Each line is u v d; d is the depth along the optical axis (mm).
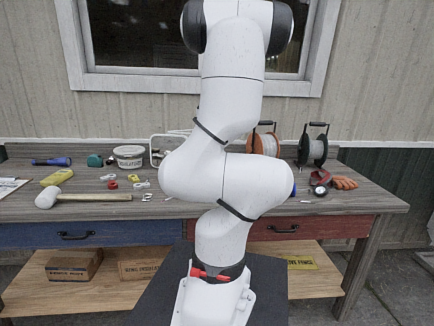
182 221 1077
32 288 1358
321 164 1421
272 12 472
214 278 524
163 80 1379
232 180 454
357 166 1766
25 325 1390
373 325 1470
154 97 1434
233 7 468
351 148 1701
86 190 1122
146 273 1419
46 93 1365
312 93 1493
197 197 478
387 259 1997
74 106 1410
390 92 1564
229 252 523
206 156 451
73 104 1405
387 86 1546
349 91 1535
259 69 430
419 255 1965
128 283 1414
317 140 1432
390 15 1380
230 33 408
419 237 2120
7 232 1000
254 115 445
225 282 536
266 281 678
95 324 1410
